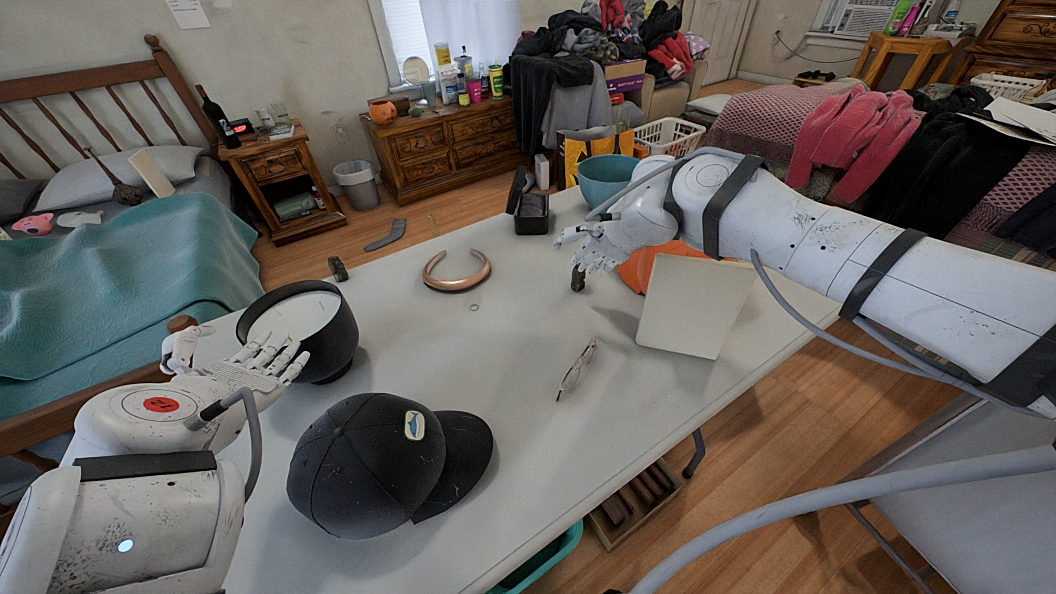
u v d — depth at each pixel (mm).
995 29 2552
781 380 1454
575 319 752
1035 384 248
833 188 1523
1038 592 696
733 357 662
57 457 968
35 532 184
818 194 1571
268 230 2522
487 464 526
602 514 1146
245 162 2030
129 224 1594
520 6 2686
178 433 263
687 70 2792
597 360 675
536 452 558
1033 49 2464
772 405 1380
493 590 894
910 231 313
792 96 1596
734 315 582
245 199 2459
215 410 272
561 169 2590
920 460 830
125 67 1887
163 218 1627
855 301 330
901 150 1290
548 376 656
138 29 1882
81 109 1931
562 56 2455
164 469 244
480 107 2539
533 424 592
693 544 172
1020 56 2506
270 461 572
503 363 683
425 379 667
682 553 173
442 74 2495
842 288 335
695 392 616
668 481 1174
